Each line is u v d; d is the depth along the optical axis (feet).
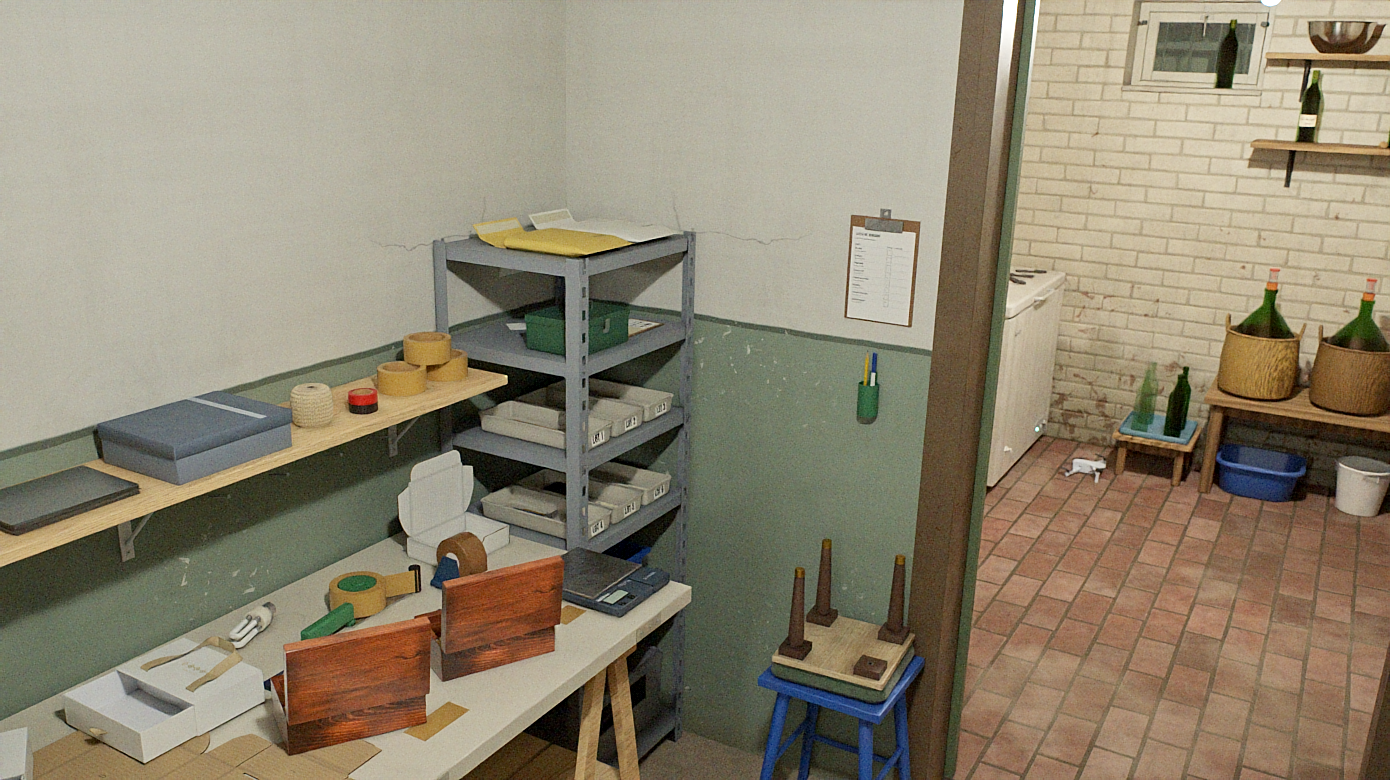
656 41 9.087
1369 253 16.206
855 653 8.743
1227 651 12.356
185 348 6.860
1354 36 15.004
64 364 6.221
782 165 8.798
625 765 8.045
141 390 6.652
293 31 7.144
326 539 8.123
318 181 7.516
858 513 9.191
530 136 9.324
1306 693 11.578
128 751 5.866
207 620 7.342
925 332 8.541
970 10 7.812
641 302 9.754
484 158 8.885
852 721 9.697
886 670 8.515
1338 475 16.298
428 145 8.334
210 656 6.489
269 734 6.121
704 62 8.921
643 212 9.529
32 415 6.115
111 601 6.717
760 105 8.771
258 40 6.935
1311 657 12.285
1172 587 13.825
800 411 9.234
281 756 5.921
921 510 8.892
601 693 7.558
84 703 6.211
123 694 6.406
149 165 6.455
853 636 8.996
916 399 8.705
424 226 8.441
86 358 6.325
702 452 9.808
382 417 7.316
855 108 8.399
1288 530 15.612
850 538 9.282
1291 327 16.930
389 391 7.757
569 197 9.868
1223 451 17.336
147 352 6.644
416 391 7.805
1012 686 11.557
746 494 9.685
